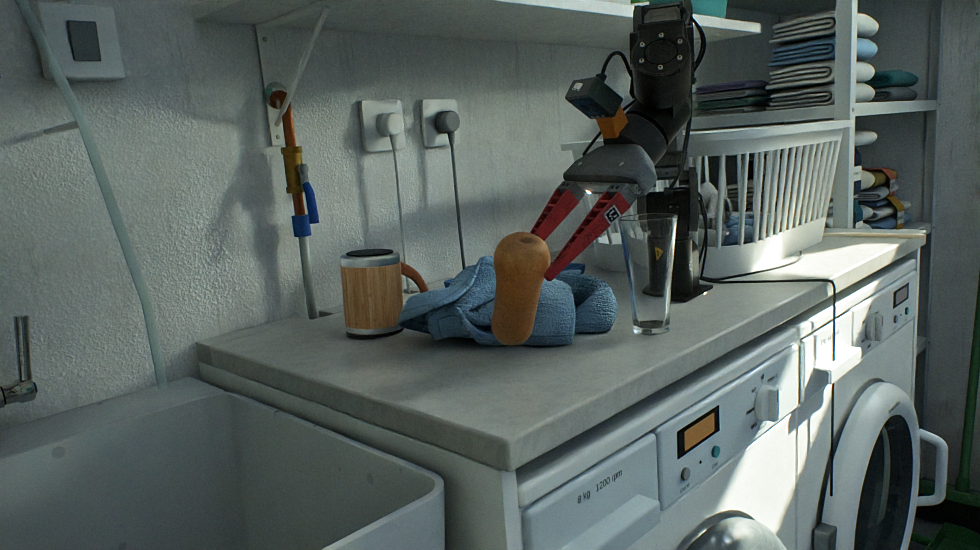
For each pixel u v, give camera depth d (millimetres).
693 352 791
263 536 891
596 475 691
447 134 1296
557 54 1511
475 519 631
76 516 800
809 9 2169
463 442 621
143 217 944
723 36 1590
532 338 835
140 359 956
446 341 896
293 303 1113
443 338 911
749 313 913
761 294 1009
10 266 842
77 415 867
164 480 868
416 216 1274
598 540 668
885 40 2097
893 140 2134
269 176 1066
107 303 921
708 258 1147
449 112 1256
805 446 1092
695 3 1470
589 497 684
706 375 858
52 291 875
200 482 899
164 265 968
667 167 1026
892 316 1348
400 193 1201
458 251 1354
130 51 915
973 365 1932
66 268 884
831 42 1556
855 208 1729
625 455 726
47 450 778
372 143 1180
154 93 940
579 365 759
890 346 1369
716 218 1219
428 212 1293
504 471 597
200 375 1016
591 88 715
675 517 818
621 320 929
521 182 1464
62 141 869
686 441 811
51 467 782
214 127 1001
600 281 923
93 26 846
